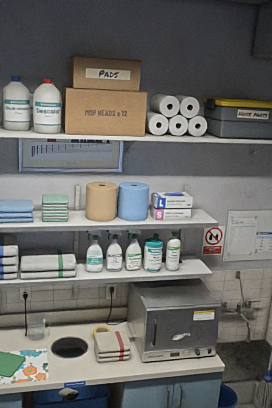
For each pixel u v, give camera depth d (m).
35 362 2.585
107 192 2.575
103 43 2.571
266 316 3.409
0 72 2.492
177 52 2.681
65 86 2.502
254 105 2.537
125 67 2.342
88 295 3.014
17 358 2.592
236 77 2.809
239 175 3.014
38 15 2.451
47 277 2.604
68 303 2.998
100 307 3.062
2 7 2.401
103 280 2.665
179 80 2.733
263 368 3.489
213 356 2.743
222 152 2.937
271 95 2.898
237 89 2.834
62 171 2.713
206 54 2.724
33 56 2.506
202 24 2.666
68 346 3.094
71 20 2.497
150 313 2.541
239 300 3.309
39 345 2.749
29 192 2.724
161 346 2.624
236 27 2.718
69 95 2.302
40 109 2.294
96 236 2.684
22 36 2.464
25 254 2.691
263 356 3.487
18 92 2.332
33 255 2.680
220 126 2.562
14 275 2.569
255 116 2.568
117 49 2.598
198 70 2.742
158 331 2.589
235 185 3.029
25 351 2.681
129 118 2.404
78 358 2.646
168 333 2.609
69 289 2.970
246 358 3.479
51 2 2.447
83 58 2.283
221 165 2.962
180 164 2.894
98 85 2.338
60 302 2.982
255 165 3.019
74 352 3.119
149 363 2.639
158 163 2.858
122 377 2.517
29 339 2.804
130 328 2.942
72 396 2.891
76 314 3.012
